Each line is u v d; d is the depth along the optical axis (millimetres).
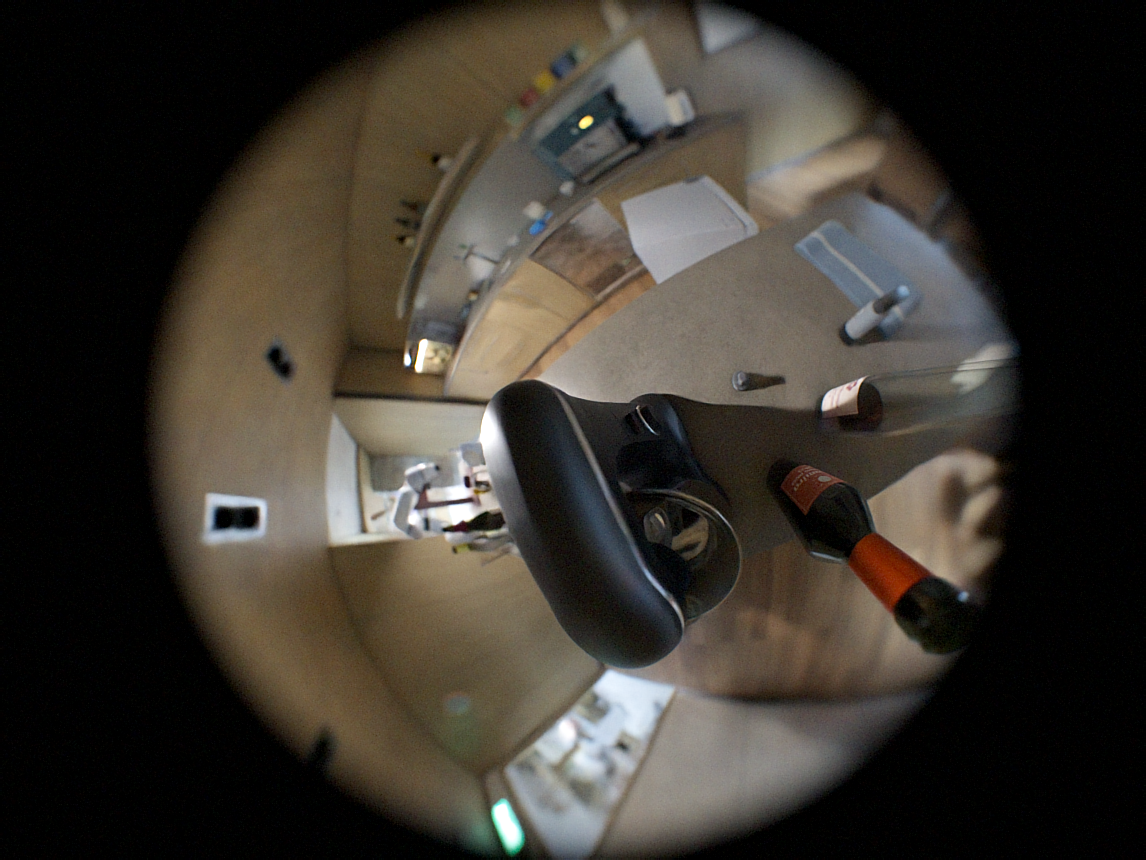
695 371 304
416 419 1836
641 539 117
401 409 1507
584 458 128
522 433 128
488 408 156
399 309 863
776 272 147
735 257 201
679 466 284
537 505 111
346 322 591
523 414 133
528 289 1121
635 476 271
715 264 239
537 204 676
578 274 1119
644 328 367
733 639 482
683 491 171
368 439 1540
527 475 118
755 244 154
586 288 1292
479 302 1222
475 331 1288
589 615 80
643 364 372
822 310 96
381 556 651
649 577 95
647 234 391
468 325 1335
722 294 246
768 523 189
